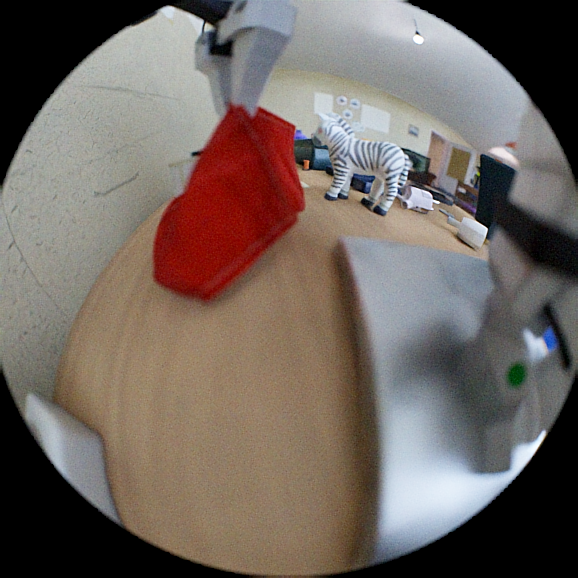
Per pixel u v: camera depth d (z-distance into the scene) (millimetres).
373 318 62
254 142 75
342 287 94
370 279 78
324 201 199
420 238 146
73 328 55
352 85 1632
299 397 54
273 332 74
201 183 68
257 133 74
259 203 88
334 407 50
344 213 173
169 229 69
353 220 161
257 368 62
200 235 72
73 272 85
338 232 140
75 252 87
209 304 84
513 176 80
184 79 207
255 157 78
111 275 98
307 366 63
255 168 80
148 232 150
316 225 148
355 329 71
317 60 1052
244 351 67
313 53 868
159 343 65
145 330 68
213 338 70
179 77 179
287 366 63
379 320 62
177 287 78
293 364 63
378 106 1932
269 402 52
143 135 169
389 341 55
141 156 186
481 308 61
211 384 55
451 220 164
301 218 158
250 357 65
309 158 383
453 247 141
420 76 677
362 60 830
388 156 128
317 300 87
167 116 221
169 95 186
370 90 1677
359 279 78
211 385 55
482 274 85
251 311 82
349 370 61
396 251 98
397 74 892
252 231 88
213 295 77
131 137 139
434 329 56
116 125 93
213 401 50
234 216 80
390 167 135
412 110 1872
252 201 84
